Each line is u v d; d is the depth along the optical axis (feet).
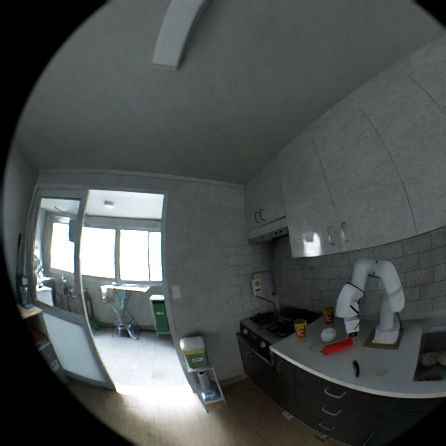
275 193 3.899
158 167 3.626
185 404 1.404
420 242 1.631
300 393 1.347
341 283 3.060
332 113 2.423
